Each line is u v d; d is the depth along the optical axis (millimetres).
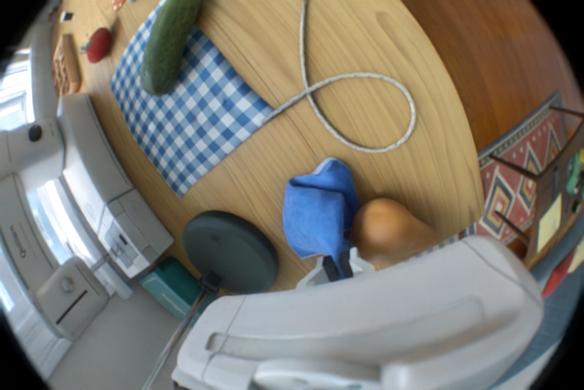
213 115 195
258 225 248
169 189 257
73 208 256
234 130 198
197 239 254
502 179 702
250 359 70
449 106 140
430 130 156
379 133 171
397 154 175
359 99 162
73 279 135
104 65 184
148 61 133
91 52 141
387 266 236
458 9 398
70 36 149
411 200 192
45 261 103
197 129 206
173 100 195
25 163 96
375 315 67
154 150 232
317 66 156
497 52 417
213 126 201
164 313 396
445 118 146
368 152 182
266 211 236
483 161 711
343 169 183
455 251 71
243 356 73
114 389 144
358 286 90
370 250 155
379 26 124
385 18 118
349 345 61
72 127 172
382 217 153
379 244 148
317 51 149
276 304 104
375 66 144
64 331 81
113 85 198
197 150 218
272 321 91
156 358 294
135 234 235
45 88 197
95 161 208
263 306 106
